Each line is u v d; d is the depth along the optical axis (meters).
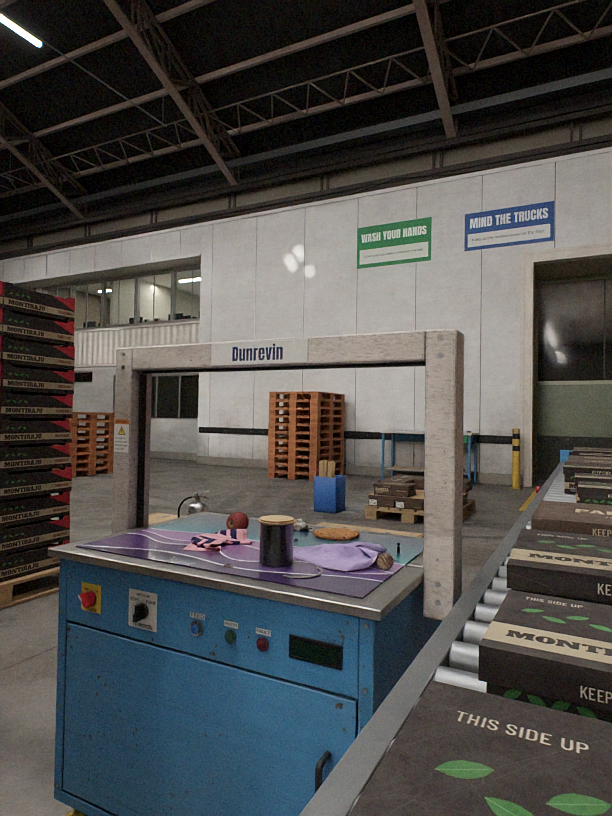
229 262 12.286
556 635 0.599
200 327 12.616
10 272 15.869
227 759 1.157
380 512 6.233
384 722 0.649
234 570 1.217
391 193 10.560
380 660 1.047
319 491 6.560
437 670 0.762
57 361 3.538
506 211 9.569
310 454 9.655
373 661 1.015
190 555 1.340
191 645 1.208
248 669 1.152
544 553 0.924
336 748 1.043
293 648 1.086
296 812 1.079
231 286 12.244
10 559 3.260
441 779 0.342
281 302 11.634
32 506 3.393
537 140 9.669
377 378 10.594
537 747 0.377
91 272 14.372
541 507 1.407
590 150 9.007
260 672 1.140
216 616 1.179
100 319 14.955
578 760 0.363
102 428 10.177
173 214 13.497
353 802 0.501
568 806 0.320
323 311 11.169
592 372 15.017
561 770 0.353
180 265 13.555
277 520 1.261
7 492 3.238
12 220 15.949
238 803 1.141
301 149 11.471
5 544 3.231
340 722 1.040
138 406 1.684
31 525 3.381
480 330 9.736
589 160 8.993
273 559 1.248
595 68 9.257
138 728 1.273
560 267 9.738
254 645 1.133
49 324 3.486
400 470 9.716
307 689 1.075
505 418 9.492
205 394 12.500
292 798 1.083
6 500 3.242
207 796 1.178
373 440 10.599
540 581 0.830
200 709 1.192
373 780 0.340
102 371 14.881
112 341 14.727
